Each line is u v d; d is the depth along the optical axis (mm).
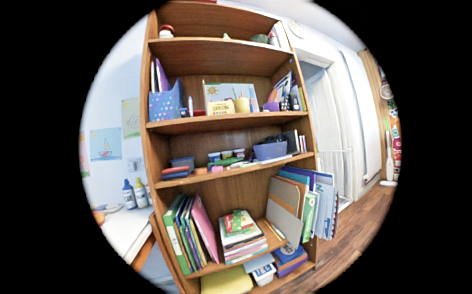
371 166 1198
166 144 558
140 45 571
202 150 666
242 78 756
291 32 962
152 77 389
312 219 502
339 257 601
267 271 528
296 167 719
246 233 497
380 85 1264
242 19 551
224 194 693
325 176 505
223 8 467
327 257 638
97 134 494
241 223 530
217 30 608
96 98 491
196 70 620
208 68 624
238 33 655
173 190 547
